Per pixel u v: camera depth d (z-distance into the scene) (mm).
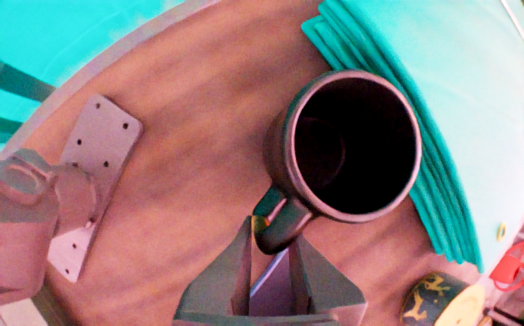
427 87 148
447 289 186
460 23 160
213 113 215
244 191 214
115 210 198
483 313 995
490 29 169
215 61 218
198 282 89
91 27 556
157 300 196
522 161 163
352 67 195
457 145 148
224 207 211
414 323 192
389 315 223
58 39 486
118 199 200
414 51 149
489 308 977
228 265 101
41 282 91
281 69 224
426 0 156
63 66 599
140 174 204
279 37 226
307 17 232
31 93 529
